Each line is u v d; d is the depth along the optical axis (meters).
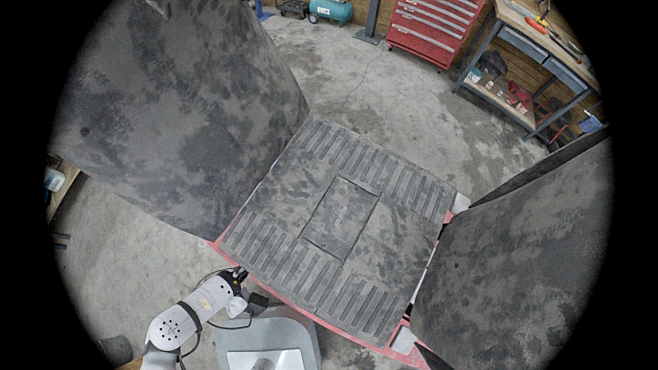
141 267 1.017
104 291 0.908
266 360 0.637
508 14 0.841
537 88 1.409
